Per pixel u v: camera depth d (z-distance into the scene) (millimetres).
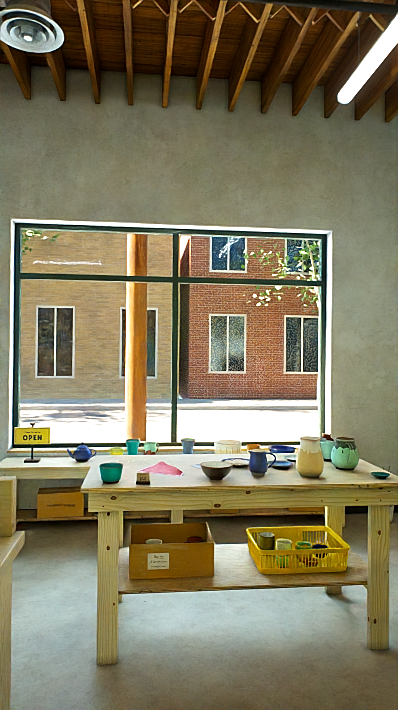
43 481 4199
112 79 4276
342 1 2909
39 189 4207
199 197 4350
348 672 2208
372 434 4505
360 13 3122
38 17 2477
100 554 2247
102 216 4261
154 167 4310
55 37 2617
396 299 4535
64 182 4229
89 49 3511
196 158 4349
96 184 4257
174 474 2440
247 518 4317
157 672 2195
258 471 2425
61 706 1976
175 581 2393
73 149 4238
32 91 4205
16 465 3853
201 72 3974
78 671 2197
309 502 2311
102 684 2112
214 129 4366
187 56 4056
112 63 4159
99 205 4259
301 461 2416
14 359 4305
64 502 3932
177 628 2554
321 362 4592
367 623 2410
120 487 2197
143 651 2351
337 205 4480
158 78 4317
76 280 4389
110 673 2185
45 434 4001
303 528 2822
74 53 4029
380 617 2384
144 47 3943
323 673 2199
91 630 2527
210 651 2356
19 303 4316
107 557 2250
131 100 4208
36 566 3291
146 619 2638
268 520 4269
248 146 4398
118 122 4279
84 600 2838
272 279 4555
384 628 2386
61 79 4015
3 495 1178
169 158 4324
